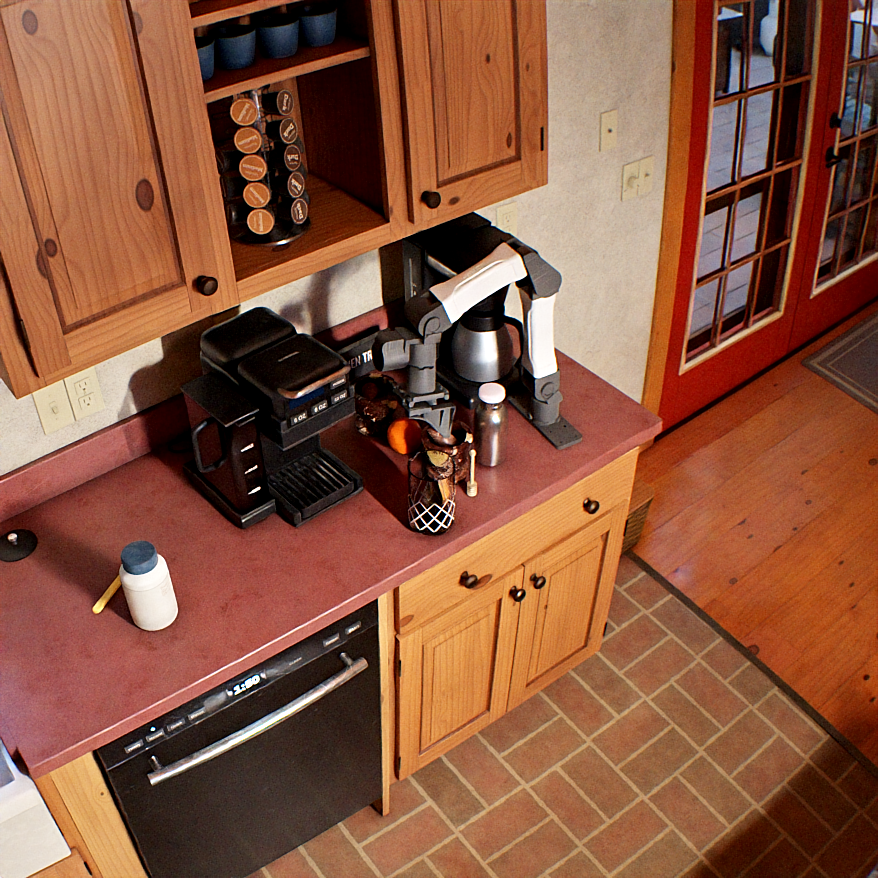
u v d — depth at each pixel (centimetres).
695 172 259.7
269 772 204.6
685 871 216.0
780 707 242.3
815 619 260.2
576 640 243.3
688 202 265.8
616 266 265.6
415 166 170.3
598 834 229.3
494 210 230.9
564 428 202.6
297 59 154.8
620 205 251.8
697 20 224.9
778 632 260.2
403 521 192.4
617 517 218.2
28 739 169.4
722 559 284.4
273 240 177.5
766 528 289.6
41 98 132.3
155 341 207.2
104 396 209.1
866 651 247.5
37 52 127.8
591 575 227.4
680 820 226.4
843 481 297.2
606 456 197.1
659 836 224.7
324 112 181.9
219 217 160.4
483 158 176.9
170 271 160.4
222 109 181.7
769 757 232.3
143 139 144.2
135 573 173.7
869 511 285.1
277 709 192.3
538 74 170.4
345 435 214.0
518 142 178.8
